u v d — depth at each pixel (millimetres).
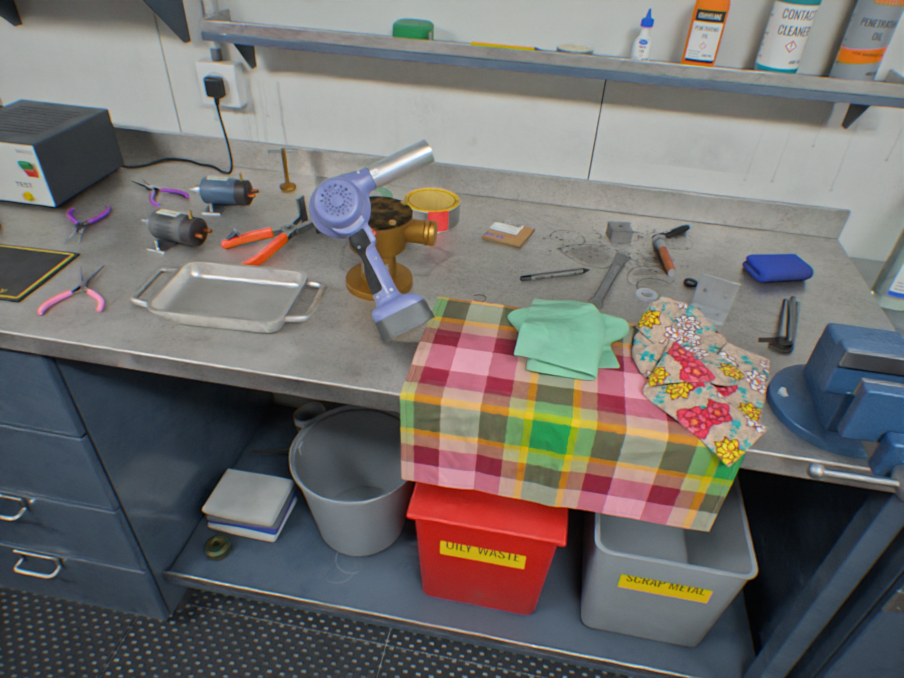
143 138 1432
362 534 1406
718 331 1006
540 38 1158
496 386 874
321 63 1276
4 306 969
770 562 1407
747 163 1244
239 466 1683
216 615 1545
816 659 1150
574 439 838
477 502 1231
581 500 912
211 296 1010
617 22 1120
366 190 915
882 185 1223
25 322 940
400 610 1383
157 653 1466
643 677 1305
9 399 1055
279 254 1133
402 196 1350
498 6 1139
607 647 1340
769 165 1239
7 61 1396
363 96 1301
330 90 1306
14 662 1435
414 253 1158
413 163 920
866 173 1215
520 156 1318
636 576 1209
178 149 1433
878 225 1271
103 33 1319
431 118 1303
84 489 1182
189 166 1423
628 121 1236
